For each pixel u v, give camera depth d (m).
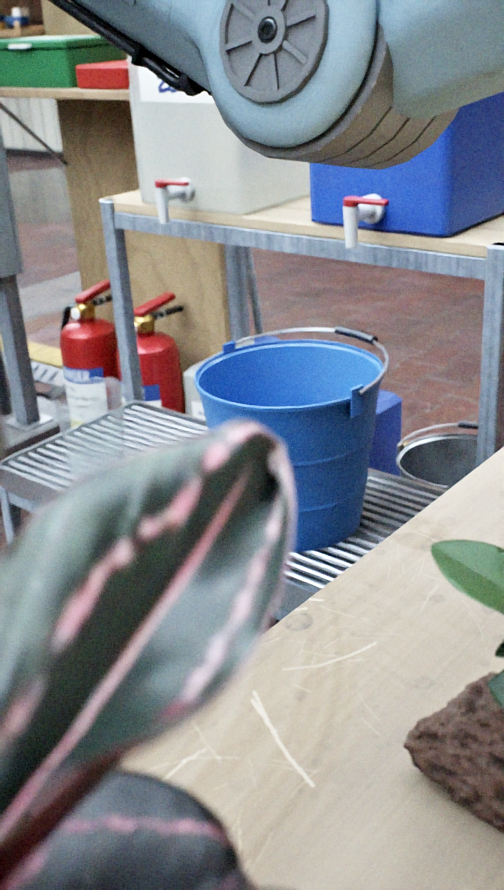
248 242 1.624
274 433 1.289
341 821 0.322
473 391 2.942
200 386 1.398
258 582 0.152
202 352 2.334
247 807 0.330
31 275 4.549
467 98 0.411
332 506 1.366
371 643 0.408
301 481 1.329
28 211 6.010
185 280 2.281
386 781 0.337
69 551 0.145
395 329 3.520
